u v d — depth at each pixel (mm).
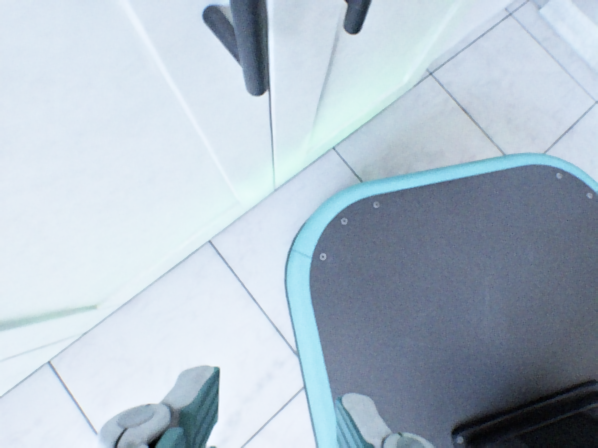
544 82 698
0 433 430
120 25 104
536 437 245
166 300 496
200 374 85
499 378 278
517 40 716
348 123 429
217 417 90
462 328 284
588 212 330
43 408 443
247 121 211
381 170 597
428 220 304
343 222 292
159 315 490
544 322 295
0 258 162
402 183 310
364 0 121
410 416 261
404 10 254
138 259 311
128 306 487
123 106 134
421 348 275
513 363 283
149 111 147
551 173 335
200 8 112
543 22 740
